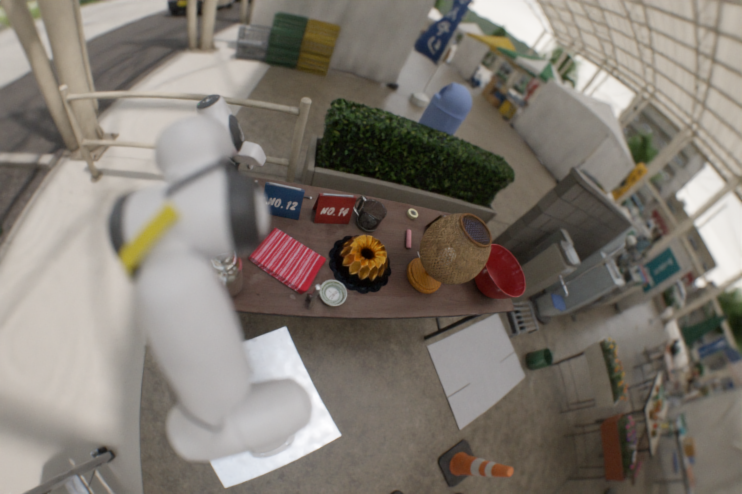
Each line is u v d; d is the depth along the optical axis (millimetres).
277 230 872
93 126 1192
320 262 856
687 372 2374
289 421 297
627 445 845
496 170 1794
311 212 998
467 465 1010
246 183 262
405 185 1845
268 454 482
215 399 210
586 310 2628
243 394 243
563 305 2055
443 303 976
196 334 187
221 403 216
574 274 2114
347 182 1688
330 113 1359
